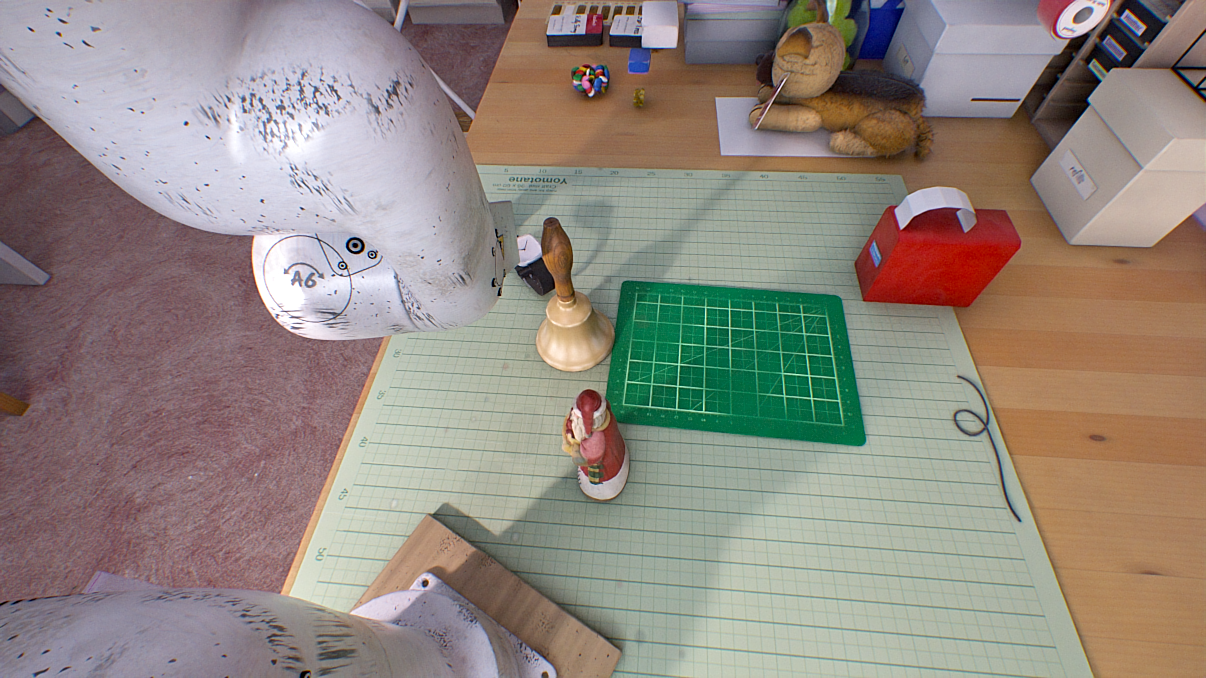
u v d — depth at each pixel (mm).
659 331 518
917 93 644
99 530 1179
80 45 124
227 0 142
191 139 151
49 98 135
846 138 661
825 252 576
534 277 565
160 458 1277
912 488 421
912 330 511
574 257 586
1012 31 621
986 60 655
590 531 411
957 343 501
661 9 726
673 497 424
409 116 171
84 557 1145
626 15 891
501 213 382
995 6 644
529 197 649
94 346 1489
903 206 470
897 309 527
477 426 467
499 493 431
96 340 1501
